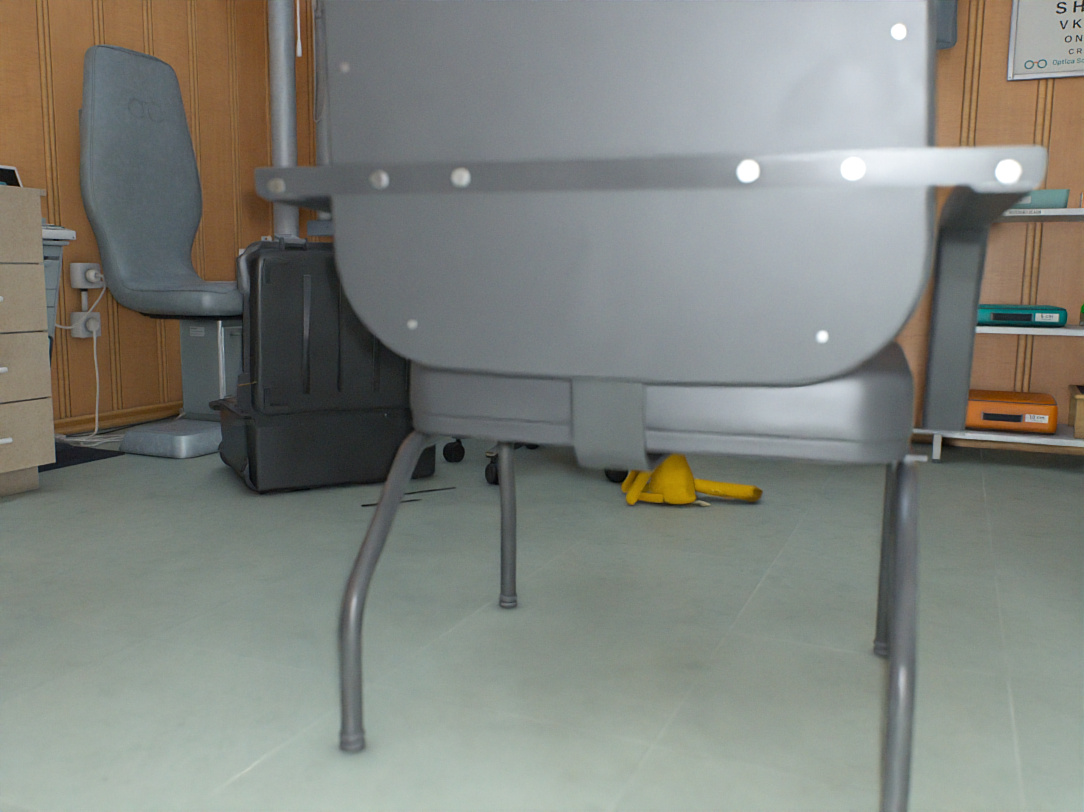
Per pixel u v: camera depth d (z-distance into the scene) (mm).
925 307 3201
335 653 1393
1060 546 2002
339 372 2315
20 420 2285
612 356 949
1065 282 3029
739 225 871
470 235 958
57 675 1306
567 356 964
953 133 3105
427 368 1151
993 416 2838
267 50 3993
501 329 978
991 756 1115
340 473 2456
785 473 2715
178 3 3528
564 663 1367
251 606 1584
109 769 1062
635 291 921
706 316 906
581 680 1311
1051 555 1936
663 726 1180
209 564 1808
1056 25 2949
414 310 1004
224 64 3764
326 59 951
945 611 1601
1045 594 1694
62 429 3172
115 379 3374
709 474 2688
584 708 1226
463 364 1004
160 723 1171
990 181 791
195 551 1891
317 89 3641
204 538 1983
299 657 1377
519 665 1359
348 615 1087
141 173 3131
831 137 825
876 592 1694
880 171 816
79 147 3175
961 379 1213
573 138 896
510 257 952
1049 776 1072
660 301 916
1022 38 2990
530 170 913
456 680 1306
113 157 3029
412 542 1973
